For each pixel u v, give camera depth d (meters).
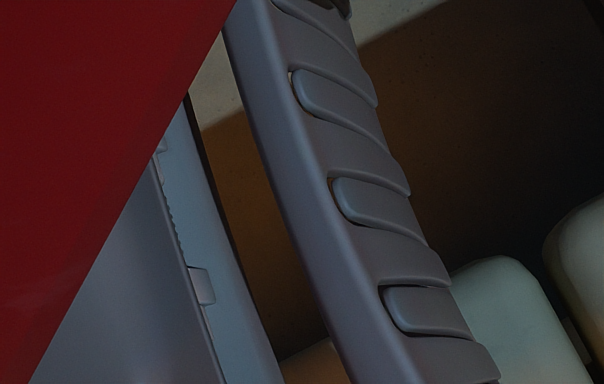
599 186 0.709
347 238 0.111
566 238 0.197
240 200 0.739
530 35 0.731
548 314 0.197
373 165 0.127
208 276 0.141
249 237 0.734
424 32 0.741
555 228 0.203
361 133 0.130
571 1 0.731
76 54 0.071
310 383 0.197
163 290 0.129
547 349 0.193
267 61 0.117
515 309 0.194
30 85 0.069
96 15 0.070
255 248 0.732
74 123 0.075
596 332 0.197
